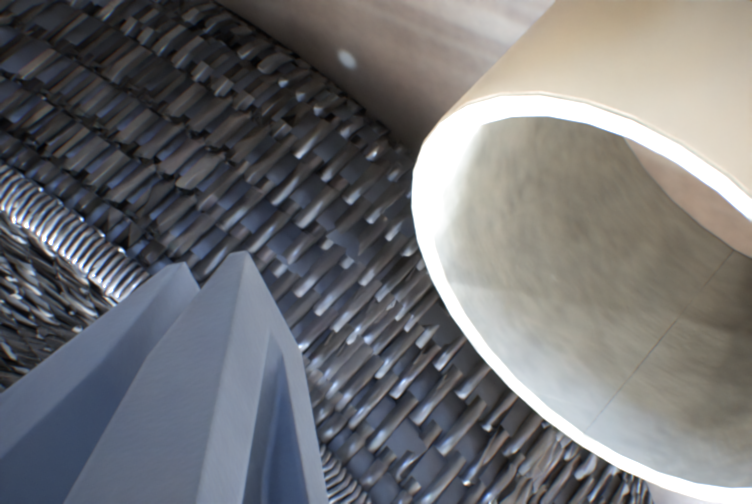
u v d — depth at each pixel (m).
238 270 0.160
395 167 0.397
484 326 0.357
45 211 0.365
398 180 0.396
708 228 0.382
